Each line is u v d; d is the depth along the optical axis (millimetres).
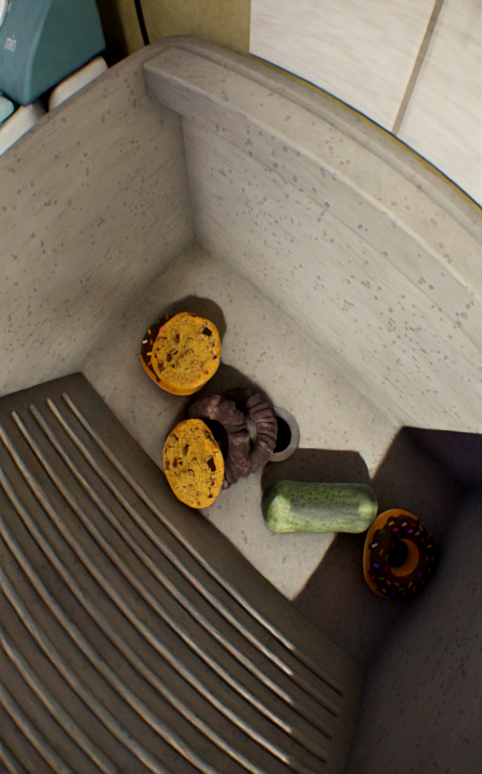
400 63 183
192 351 417
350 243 308
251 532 411
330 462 438
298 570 399
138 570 314
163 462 432
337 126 235
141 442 438
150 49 263
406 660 308
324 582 395
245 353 477
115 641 247
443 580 347
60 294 352
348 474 434
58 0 213
